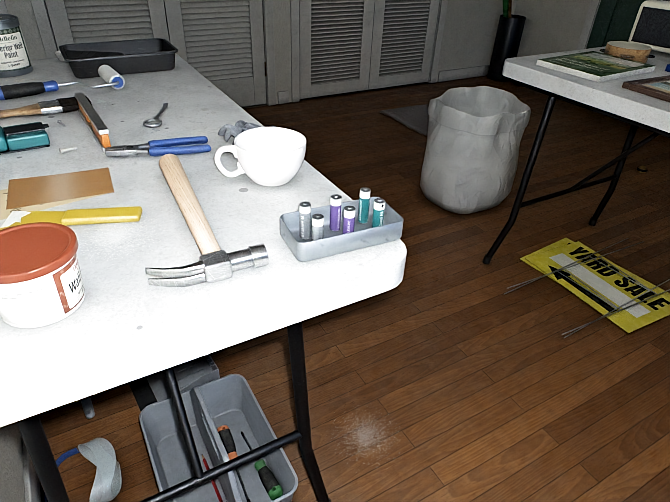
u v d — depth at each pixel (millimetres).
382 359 1466
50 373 445
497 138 2000
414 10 3552
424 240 2016
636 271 1889
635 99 1221
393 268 611
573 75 1394
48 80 1175
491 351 1509
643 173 2647
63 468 1147
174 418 1212
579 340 1563
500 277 1825
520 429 1281
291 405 1317
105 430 1234
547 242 2038
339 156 2687
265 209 703
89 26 2628
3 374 441
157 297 536
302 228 625
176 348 502
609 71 1382
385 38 3556
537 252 1966
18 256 471
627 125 3280
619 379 1435
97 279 558
